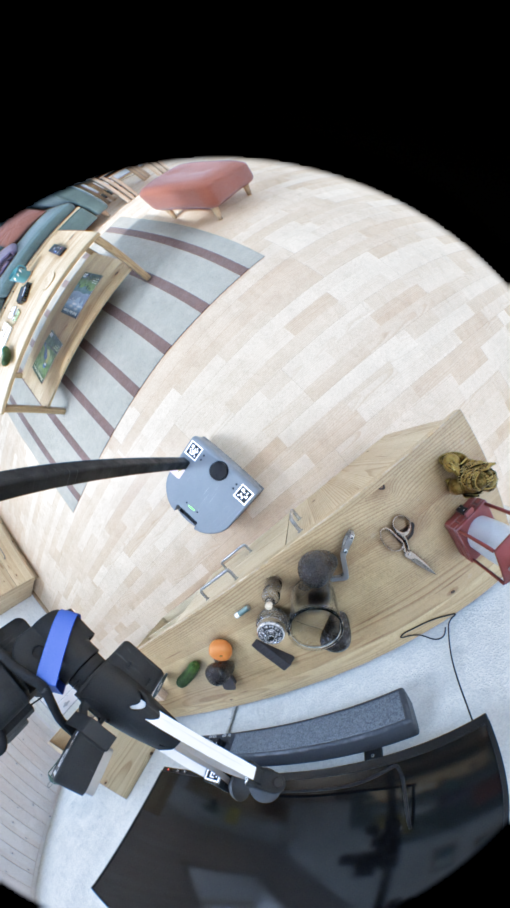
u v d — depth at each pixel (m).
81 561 1.547
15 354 0.572
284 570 0.491
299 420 0.786
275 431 0.833
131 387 0.929
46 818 0.594
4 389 0.663
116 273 0.558
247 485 0.803
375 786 0.219
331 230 0.312
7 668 0.120
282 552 0.477
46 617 0.160
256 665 0.633
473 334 0.321
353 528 0.408
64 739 1.029
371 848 0.120
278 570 0.496
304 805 0.270
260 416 0.828
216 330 0.722
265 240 0.441
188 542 1.166
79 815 0.600
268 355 0.715
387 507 0.370
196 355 0.793
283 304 0.597
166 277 0.635
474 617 0.346
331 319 0.570
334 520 0.416
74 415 1.089
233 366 0.773
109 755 0.122
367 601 0.451
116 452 1.102
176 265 0.592
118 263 0.526
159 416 0.955
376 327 0.521
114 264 0.531
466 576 0.343
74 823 0.545
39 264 0.337
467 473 0.227
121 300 0.732
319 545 0.444
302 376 0.712
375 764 0.256
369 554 0.414
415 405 0.598
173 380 0.867
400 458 0.332
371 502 0.378
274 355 0.708
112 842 0.396
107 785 0.615
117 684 0.158
